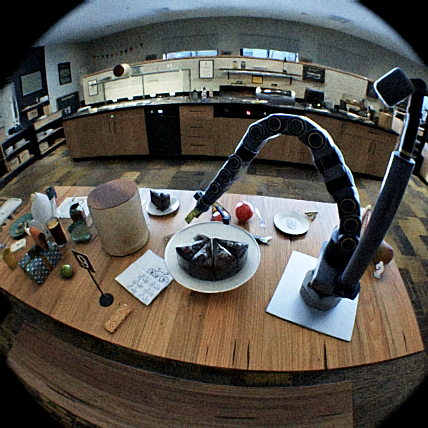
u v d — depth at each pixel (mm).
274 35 4506
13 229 982
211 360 581
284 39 4553
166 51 5128
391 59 4023
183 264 685
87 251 906
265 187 2782
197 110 2870
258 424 600
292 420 598
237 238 831
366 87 2790
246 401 684
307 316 674
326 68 2784
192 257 669
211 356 591
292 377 1105
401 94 234
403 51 3315
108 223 780
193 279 687
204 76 3186
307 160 3093
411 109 253
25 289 699
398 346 532
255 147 576
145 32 4745
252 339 634
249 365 567
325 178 501
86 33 3728
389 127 2547
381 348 545
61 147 4571
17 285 705
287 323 672
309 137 477
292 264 855
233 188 2752
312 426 561
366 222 929
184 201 1206
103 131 3177
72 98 5068
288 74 2705
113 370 751
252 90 3090
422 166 3285
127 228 830
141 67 2883
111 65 5428
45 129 4358
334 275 571
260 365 565
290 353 588
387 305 676
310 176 3061
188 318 692
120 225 804
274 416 622
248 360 579
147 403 656
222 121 2930
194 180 2906
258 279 818
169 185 2814
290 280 795
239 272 710
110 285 776
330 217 1107
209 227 878
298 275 812
